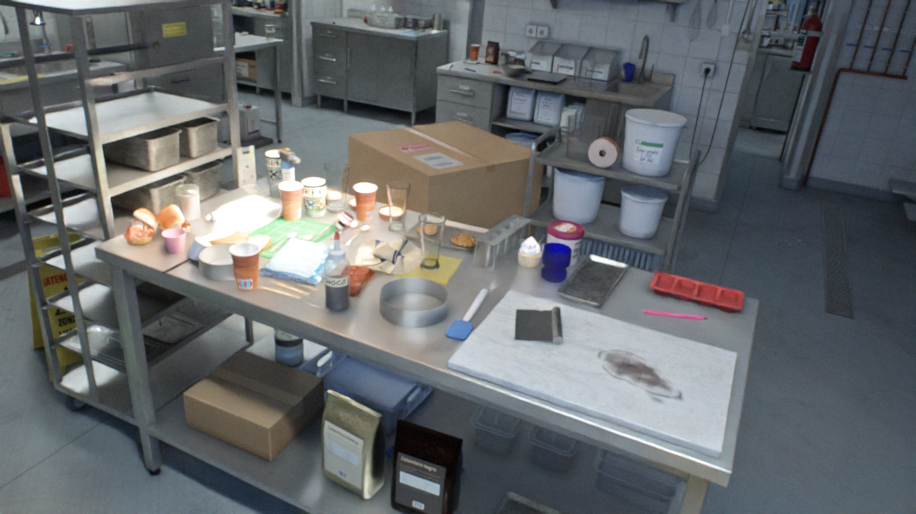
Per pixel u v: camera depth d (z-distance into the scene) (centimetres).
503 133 525.5
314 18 706.0
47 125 213.4
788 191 571.8
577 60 483.8
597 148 317.8
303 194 224.5
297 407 222.5
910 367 332.7
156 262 191.7
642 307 186.2
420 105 679.6
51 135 476.5
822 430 283.6
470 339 162.2
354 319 170.8
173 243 194.7
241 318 334.1
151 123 216.4
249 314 183.4
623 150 322.3
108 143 231.1
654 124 300.8
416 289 184.5
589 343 164.0
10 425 254.7
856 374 324.0
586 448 231.5
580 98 526.0
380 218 229.9
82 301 246.6
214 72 501.8
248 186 250.1
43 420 258.4
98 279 228.2
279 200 240.3
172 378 263.3
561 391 145.8
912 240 488.0
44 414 261.5
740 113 478.6
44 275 272.9
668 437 135.4
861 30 527.4
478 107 495.8
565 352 159.7
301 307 174.4
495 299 185.0
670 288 197.2
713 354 163.1
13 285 348.4
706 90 483.7
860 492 251.6
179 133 240.8
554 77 476.0
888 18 519.7
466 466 219.9
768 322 364.7
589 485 215.7
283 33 713.3
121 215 236.3
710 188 506.7
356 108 735.1
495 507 204.9
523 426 239.8
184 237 196.9
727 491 247.9
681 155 507.8
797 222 505.9
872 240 482.9
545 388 146.4
